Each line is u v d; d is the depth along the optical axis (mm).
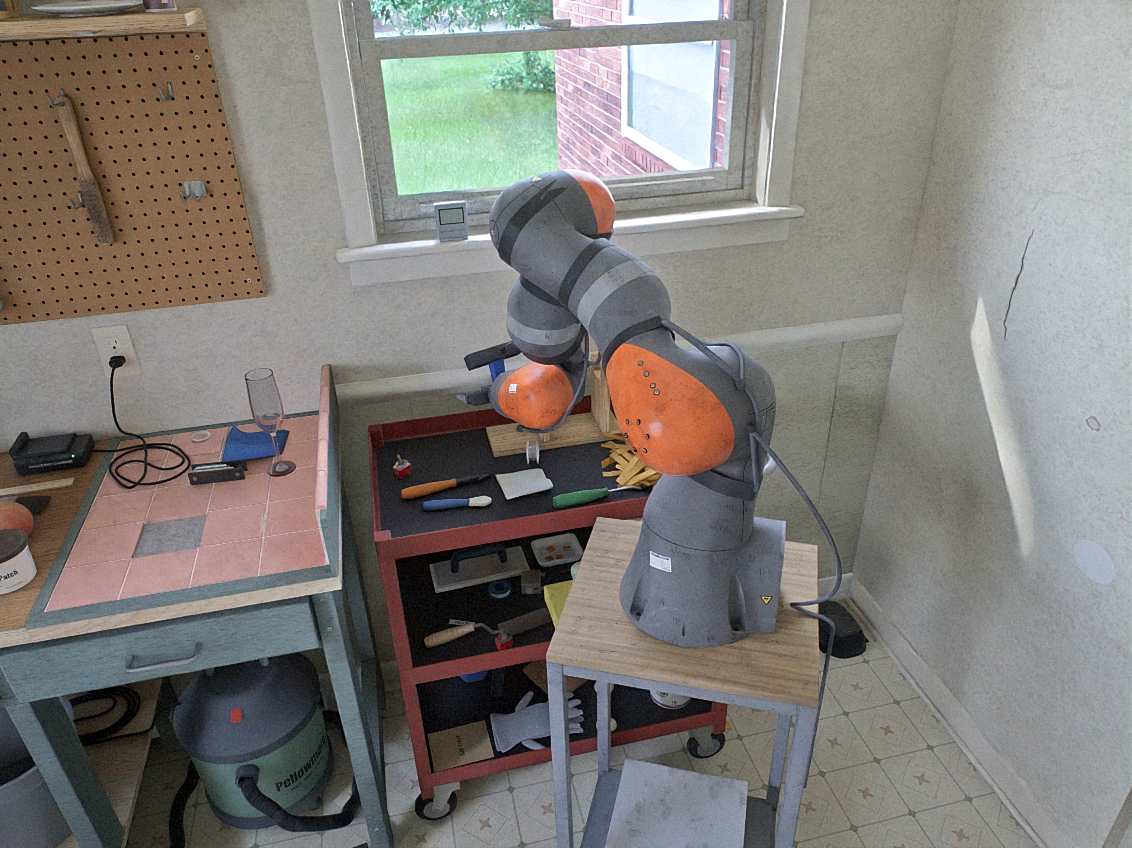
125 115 1498
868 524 2441
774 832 1787
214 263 1660
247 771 1787
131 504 1586
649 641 1290
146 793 2066
